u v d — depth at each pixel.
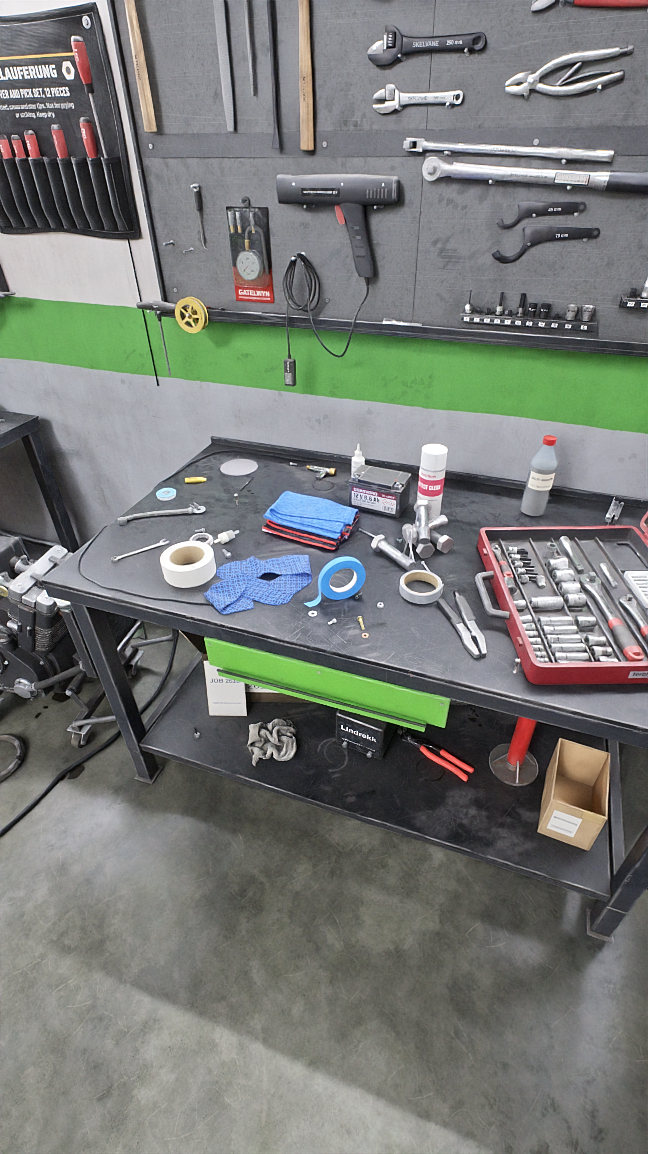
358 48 1.201
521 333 1.420
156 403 1.949
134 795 1.784
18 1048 1.283
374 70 1.214
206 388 1.847
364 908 1.514
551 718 1.021
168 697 1.861
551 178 1.195
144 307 1.623
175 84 1.352
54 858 1.627
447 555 1.372
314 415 1.773
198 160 1.433
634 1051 1.271
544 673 1.016
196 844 1.657
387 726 1.585
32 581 1.679
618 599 1.209
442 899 1.530
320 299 1.535
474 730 1.731
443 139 1.242
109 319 1.816
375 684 1.126
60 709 2.060
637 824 1.695
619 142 1.150
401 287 1.450
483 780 1.595
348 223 1.365
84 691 2.128
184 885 1.565
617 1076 1.237
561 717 1.012
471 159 1.248
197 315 1.598
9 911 1.515
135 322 1.791
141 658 2.263
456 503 1.571
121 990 1.370
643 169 1.163
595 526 1.375
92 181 1.541
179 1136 1.167
